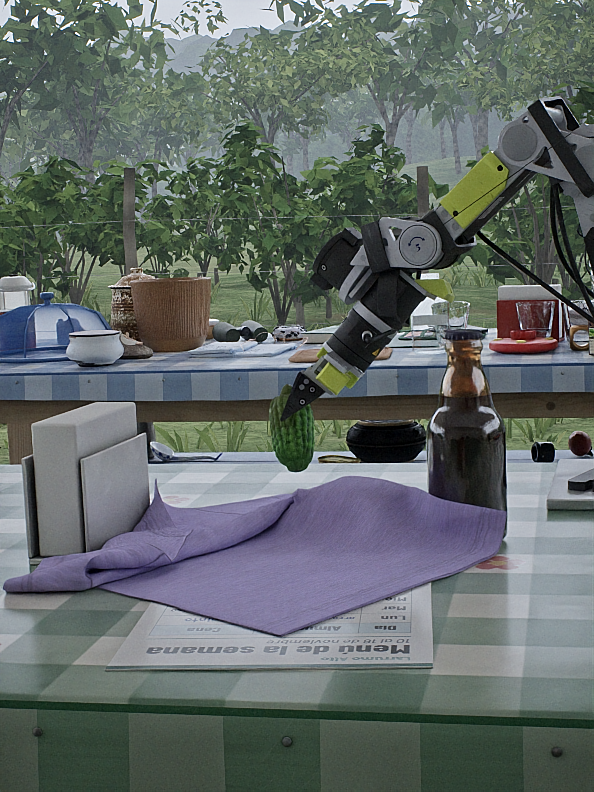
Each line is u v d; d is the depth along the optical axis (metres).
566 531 1.213
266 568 1.111
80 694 0.839
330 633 0.937
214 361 2.842
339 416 2.741
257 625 0.956
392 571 1.086
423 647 0.899
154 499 1.271
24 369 2.837
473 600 1.009
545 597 1.009
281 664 0.876
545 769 0.777
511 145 1.353
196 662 0.887
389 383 2.640
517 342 2.722
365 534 1.170
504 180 1.369
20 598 1.065
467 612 0.979
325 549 1.172
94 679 0.866
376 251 1.430
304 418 1.487
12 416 2.883
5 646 0.943
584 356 2.648
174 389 2.727
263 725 0.810
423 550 1.151
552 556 1.128
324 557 1.139
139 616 1.003
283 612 0.984
